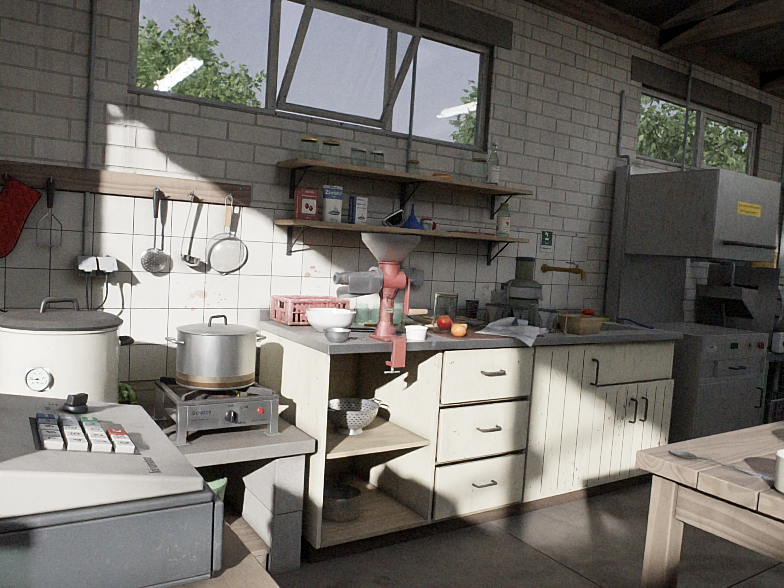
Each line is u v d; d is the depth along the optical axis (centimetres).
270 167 288.4
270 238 290.5
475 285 358.7
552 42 374.5
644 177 390.1
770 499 122.8
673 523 145.0
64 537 53.5
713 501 137.1
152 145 259.9
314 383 242.0
